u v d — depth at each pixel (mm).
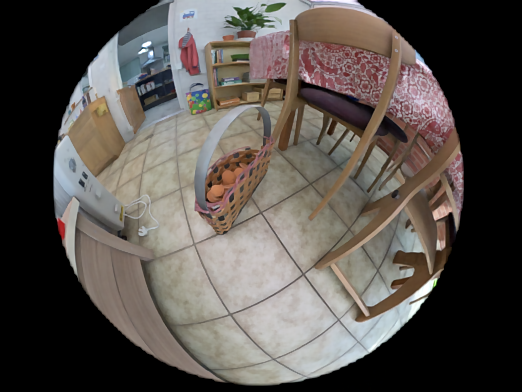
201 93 1117
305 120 1202
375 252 382
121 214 353
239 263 404
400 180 649
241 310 283
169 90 2122
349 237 457
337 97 320
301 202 580
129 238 378
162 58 2019
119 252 180
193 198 571
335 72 255
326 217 529
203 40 671
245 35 701
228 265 396
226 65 1088
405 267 218
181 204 545
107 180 598
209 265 388
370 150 478
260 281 362
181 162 732
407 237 371
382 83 140
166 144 877
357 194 614
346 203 577
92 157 462
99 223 222
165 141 910
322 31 123
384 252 367
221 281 352
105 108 416
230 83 1150
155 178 640
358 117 255
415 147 555
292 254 429
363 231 313
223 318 249
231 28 654
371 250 394
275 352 130
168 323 165
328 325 198
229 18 503
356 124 271
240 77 1314
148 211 497
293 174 693
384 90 124
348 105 279
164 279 310
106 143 570
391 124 351
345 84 256
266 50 412
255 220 520
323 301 289
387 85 108
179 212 518
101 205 222
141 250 300
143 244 383
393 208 220
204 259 400
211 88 1133
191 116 1243
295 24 165
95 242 91
